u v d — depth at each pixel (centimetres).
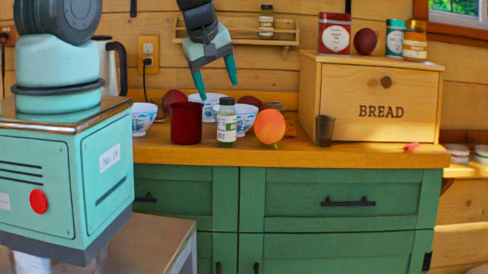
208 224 112.8
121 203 73.2
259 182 110.8
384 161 108.7
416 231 114.7
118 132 70.9
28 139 58.5
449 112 155.9
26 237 62.7
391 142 117.9
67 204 59.2
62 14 60.1
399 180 111.7
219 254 114.4
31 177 59.5
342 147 112.3
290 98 151.7
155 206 112.4
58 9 59.3
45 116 60.5
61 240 61.0
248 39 144.0
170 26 148.2
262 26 143.4
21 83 61.8
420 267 117.0
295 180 111.0
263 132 106.1
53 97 61.2
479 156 132.9
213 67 151.4
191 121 108.6
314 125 114.4
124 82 125.2
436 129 116.3
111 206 69.2
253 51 150.5
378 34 150.0
